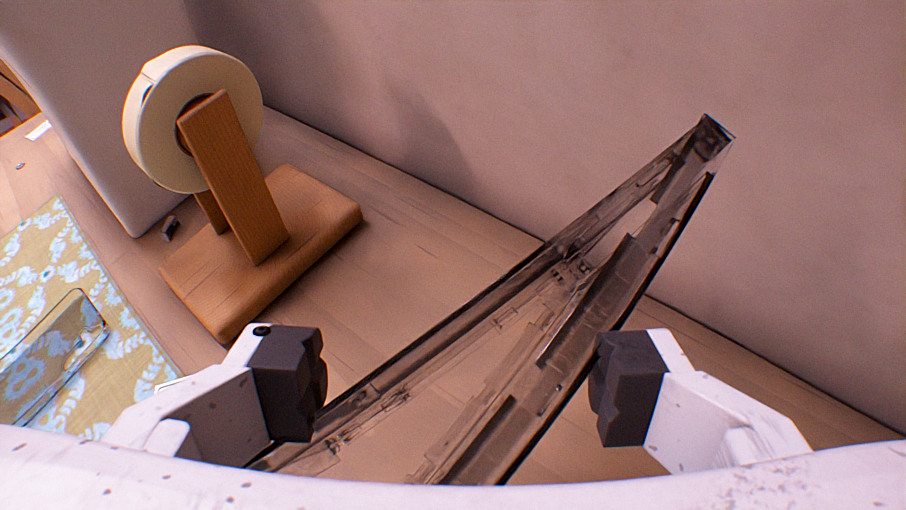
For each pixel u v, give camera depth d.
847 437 0.252
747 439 0.062
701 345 0.311
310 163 0.462
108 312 0.364
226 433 0.079
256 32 0.450
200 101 0.270
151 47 0.348
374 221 0.406
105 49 0.315
